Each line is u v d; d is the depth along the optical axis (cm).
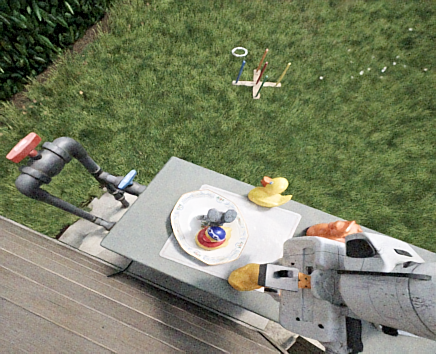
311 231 37.6
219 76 137.5
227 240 34.7
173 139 129.5
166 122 130.9
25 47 126.8
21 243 77.9
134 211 41.2
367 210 117.4
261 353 66.8
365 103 134.6
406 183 118.1
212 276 38.0
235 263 38.1
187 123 132.4
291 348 96.0
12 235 84.7
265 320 102.2
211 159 124.0
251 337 82.5
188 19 151.3
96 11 151.3
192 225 39.4
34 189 49.5
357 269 16.1
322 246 21.4
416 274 12.1
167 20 154.8
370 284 14.6
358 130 127.0
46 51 138.2
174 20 154.9
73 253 100.6
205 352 48.6
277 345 84.5
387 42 143.4
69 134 128.1
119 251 39.2
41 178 48.4
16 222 115.9
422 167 120.5
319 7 155.6
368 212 115.0
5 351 24.3
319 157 126.0
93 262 99.2
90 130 130.4
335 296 20.6
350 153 124.9
